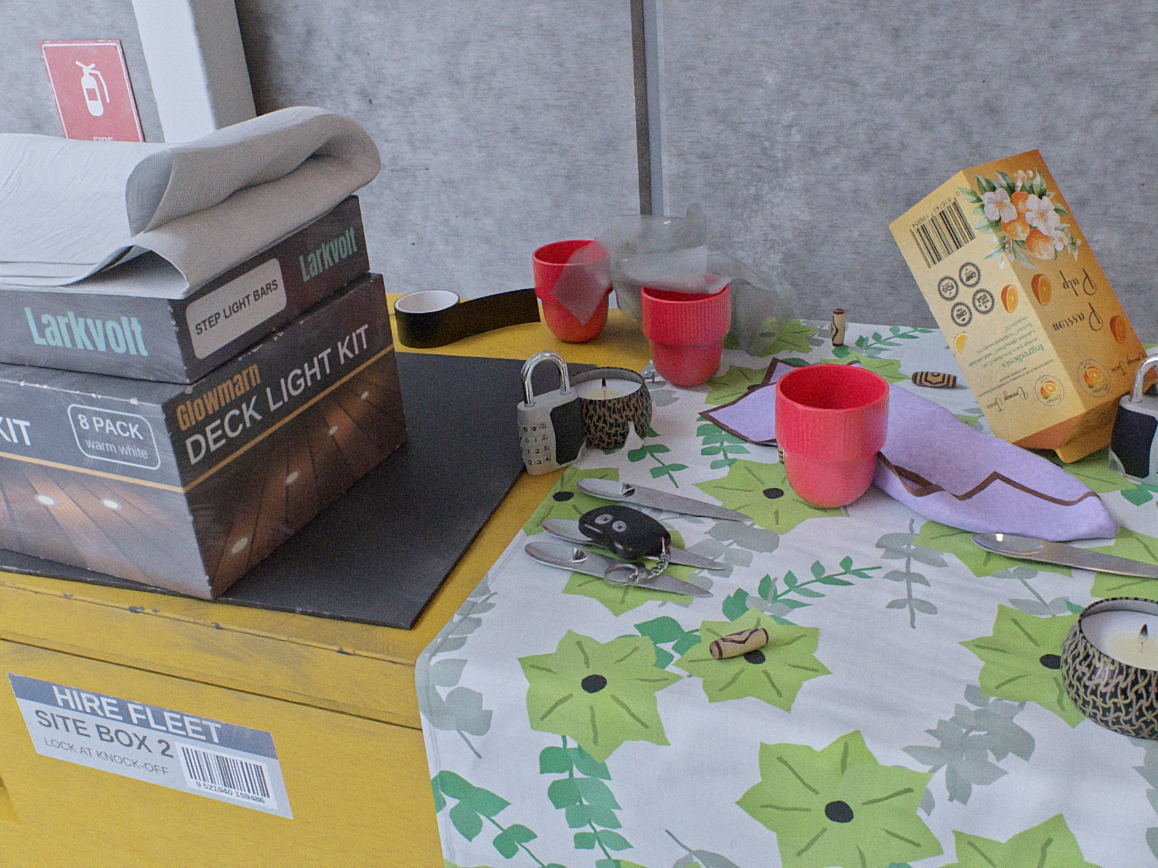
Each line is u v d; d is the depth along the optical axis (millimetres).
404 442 969
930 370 1035
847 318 1522
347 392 883
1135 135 1301
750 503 850
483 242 1666
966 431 899
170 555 772
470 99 1570
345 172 864
